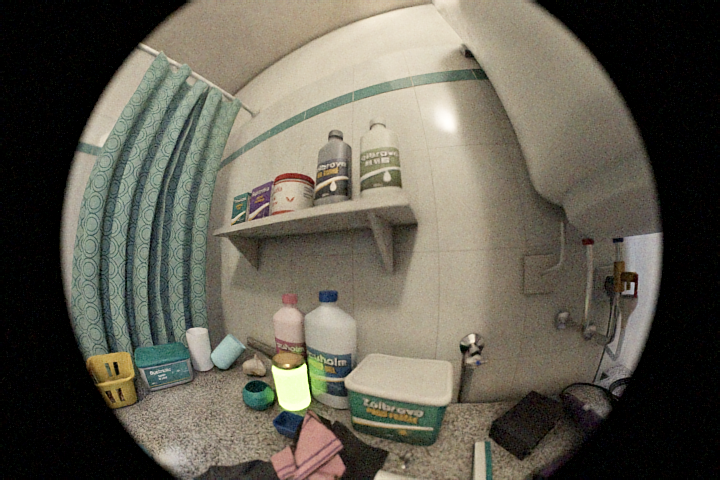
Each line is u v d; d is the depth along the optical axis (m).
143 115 0.263
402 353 0.384
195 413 0.184
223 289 0.694
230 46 0.581
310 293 0.494
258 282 0.587
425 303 0.377
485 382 0.297
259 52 0.709
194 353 0.334
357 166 0.471
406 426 0.203
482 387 0.297
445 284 0.365
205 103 0.454
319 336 0.331
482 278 0.335
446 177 0.380
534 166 0.163
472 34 0.156
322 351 0.326
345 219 0.352
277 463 0.130
